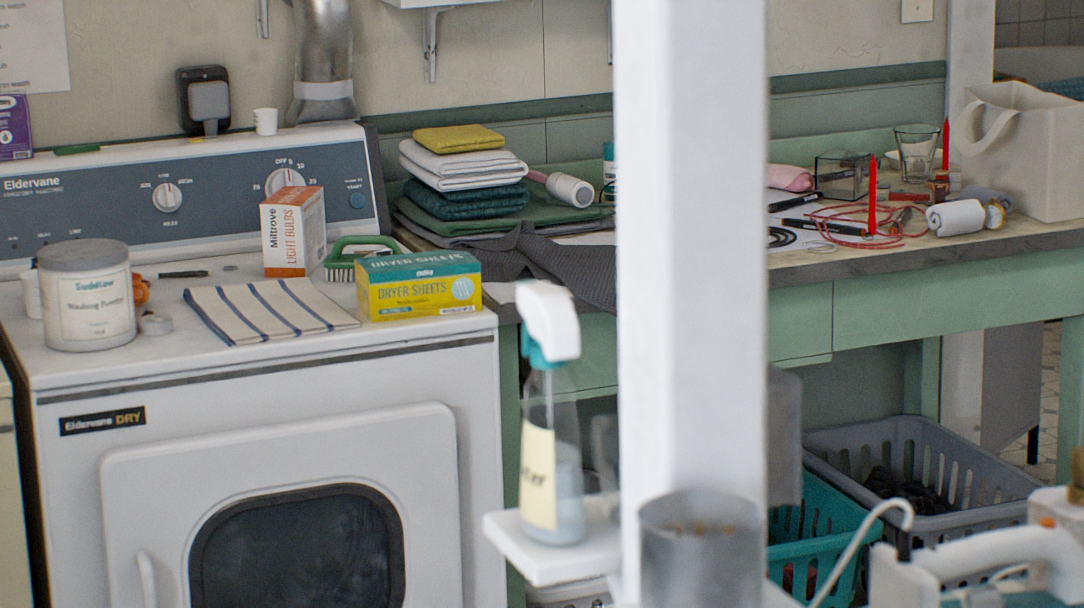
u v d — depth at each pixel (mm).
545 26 3784
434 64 3710
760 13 1656
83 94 3510
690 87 1650
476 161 3500
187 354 2914
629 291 1752
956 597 2148
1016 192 3635
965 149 3624
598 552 1853
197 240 3428
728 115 1669
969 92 3717
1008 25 7314
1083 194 3573
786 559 3573
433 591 3109
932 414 4208
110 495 2886
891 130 4087
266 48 3605
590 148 3879
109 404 2887
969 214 3483
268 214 3269
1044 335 5953
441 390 3068
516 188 3535
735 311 1717
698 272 1695
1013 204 3574
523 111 3803
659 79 1644
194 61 3565
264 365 2956
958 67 4105
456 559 3110
